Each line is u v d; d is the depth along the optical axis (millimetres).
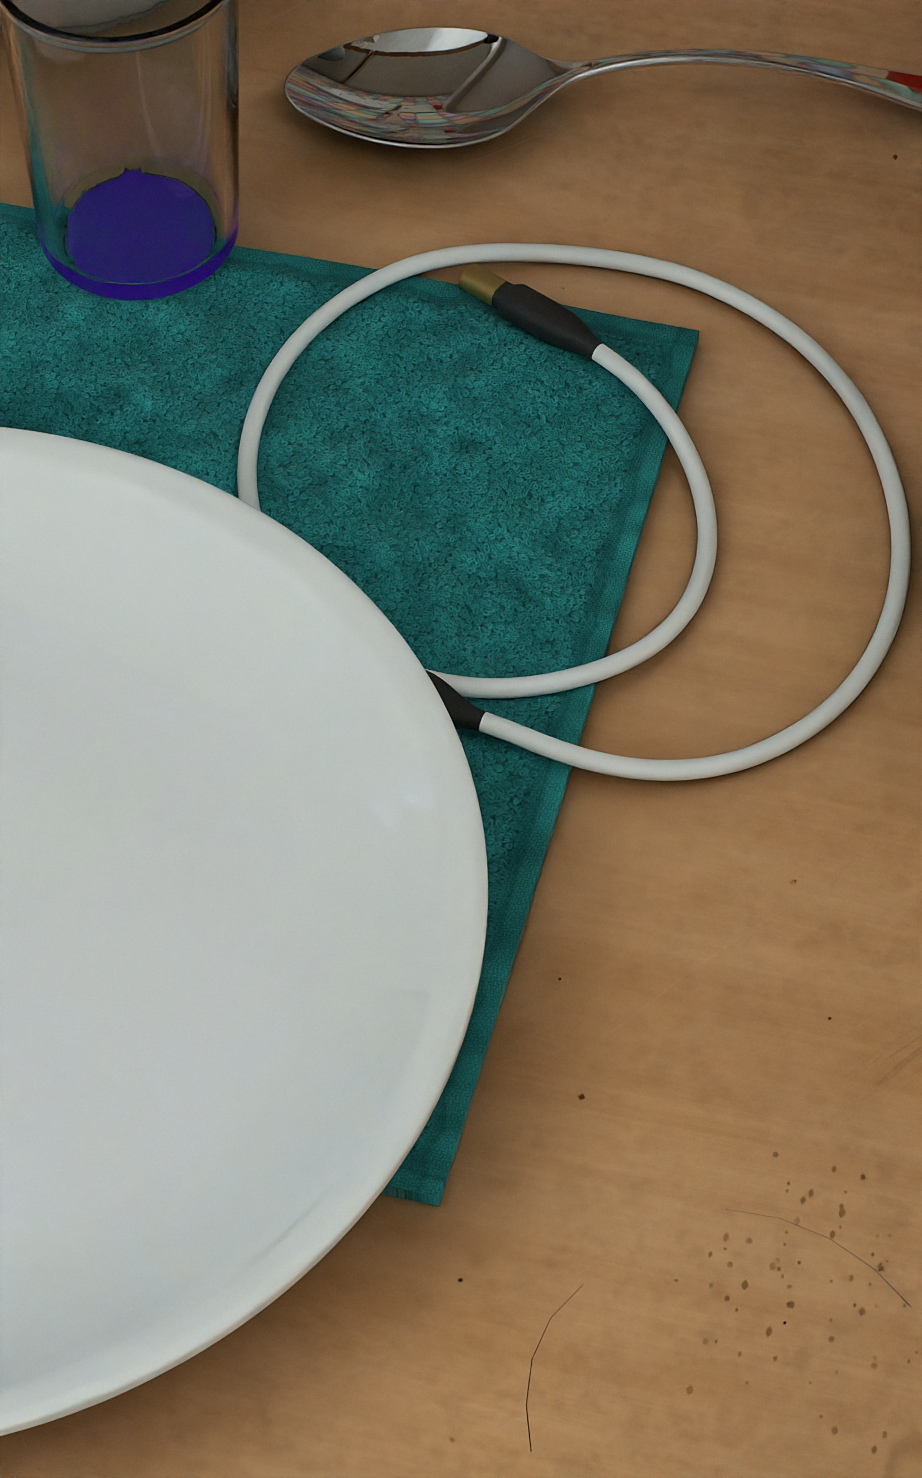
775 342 838
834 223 863
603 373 826
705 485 802
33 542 770
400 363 827
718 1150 700
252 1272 646
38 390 821
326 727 739
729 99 891
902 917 735
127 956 713
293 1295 679
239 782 739
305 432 813
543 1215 691
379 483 803
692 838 748
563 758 749
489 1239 687
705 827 749
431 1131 697
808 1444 660
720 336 839
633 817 751
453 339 832
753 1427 662
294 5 913
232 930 717
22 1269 666
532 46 903
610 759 750
